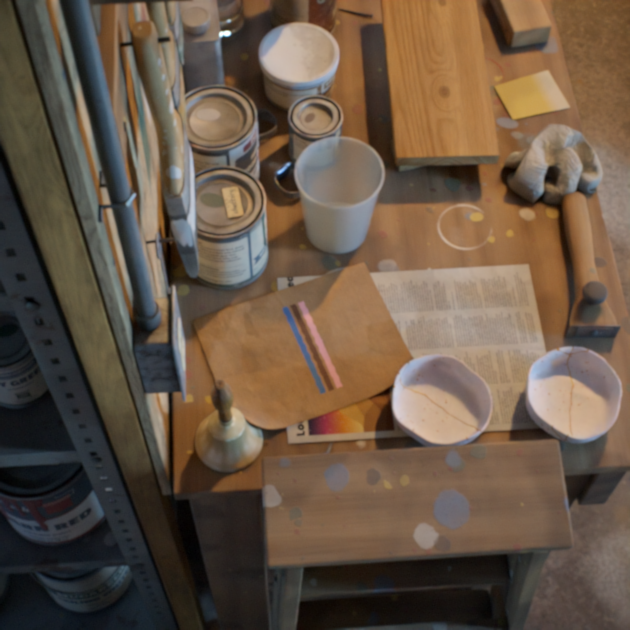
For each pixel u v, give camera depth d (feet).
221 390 3.941
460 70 5.132
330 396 4.489
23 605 6.531
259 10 5.574
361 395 4.489
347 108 5.259
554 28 5.529
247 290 4.750
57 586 6.074
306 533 4.026
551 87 5.330
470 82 5.096
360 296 4.727
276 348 4.599
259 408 4.456
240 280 4.707
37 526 5.062
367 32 5.505
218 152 4.635
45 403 4.222
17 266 2.994
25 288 3.093
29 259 2.968
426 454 4.137
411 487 4.092
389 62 5.153
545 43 5.478
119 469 4.352
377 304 4.708
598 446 4.401
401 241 4.882
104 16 2.928
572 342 4.635
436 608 5.342
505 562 4.719
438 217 4.948
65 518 5.037
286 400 4.480
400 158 4.880
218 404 4.001
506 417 4.454
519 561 4.426
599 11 9.429
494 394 4.505
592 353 4.462
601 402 4.462
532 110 5.251
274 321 4.663
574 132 5.028
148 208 4.140
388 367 4.555
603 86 9.010
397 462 4.124
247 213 4.486
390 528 4.038
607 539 7.101
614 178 8.544
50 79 2.332
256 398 4.483
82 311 3.166
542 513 4.068
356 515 4.052
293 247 4.862
